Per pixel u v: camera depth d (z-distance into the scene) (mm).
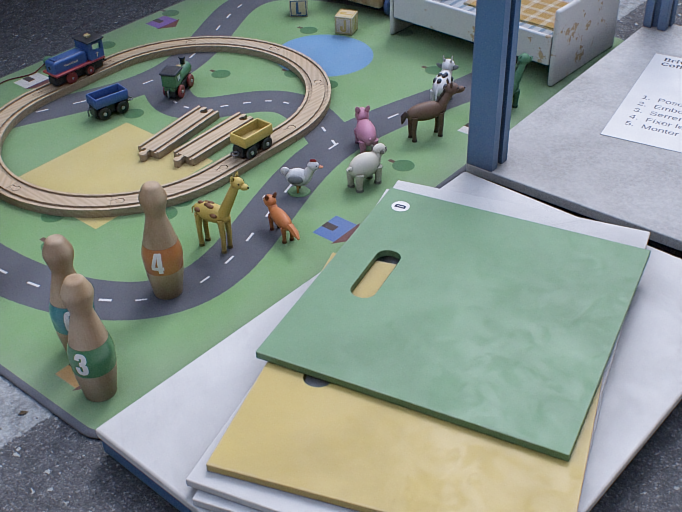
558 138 1342
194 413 934
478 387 902
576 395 891
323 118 1487
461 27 1616
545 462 839
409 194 1172
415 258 1067
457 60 1641
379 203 1158
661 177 1254
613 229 1134
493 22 1158
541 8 1619
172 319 1107
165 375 1033
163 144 1411
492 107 1221
